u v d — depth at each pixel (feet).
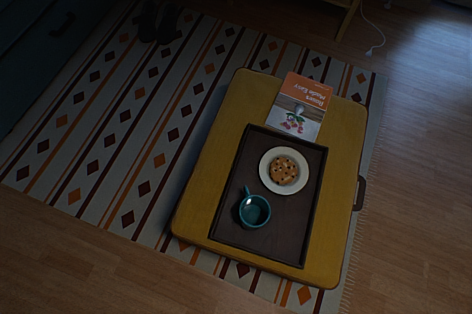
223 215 2.587
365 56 5.274
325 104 3.092
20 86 3.970
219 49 5.126
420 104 4.965
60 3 4.115
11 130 4.215
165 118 4.524
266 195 2.684
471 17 5.886
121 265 3.682
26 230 3.773
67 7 4.229
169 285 3.629
